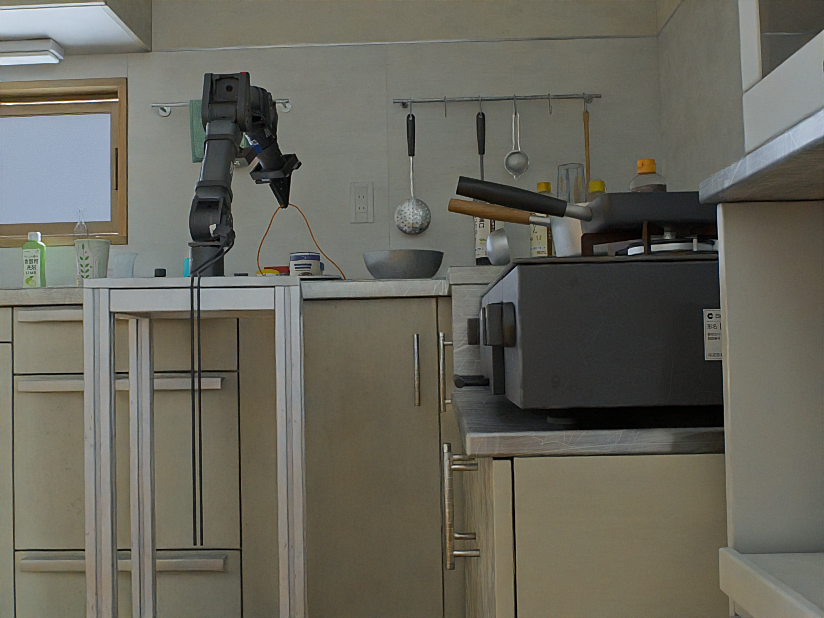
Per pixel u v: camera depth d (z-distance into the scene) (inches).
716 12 74.61
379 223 94.38
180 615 68.94
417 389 67.39
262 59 95.51
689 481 30.41
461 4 95.21
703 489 30.39
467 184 36.64
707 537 30.31
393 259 72.26
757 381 27.03
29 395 70.03
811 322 27.05
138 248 95.07
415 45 95.06
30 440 69.88
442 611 68.35
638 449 30.51
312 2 95.72
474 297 56.34
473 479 46.74
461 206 52.33
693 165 82.43
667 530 30.37
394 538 68.69
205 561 67.73
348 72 95.16
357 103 94.99
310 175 94.82
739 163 24.06
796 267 27.13
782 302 27.10
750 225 27.23
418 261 72.49
